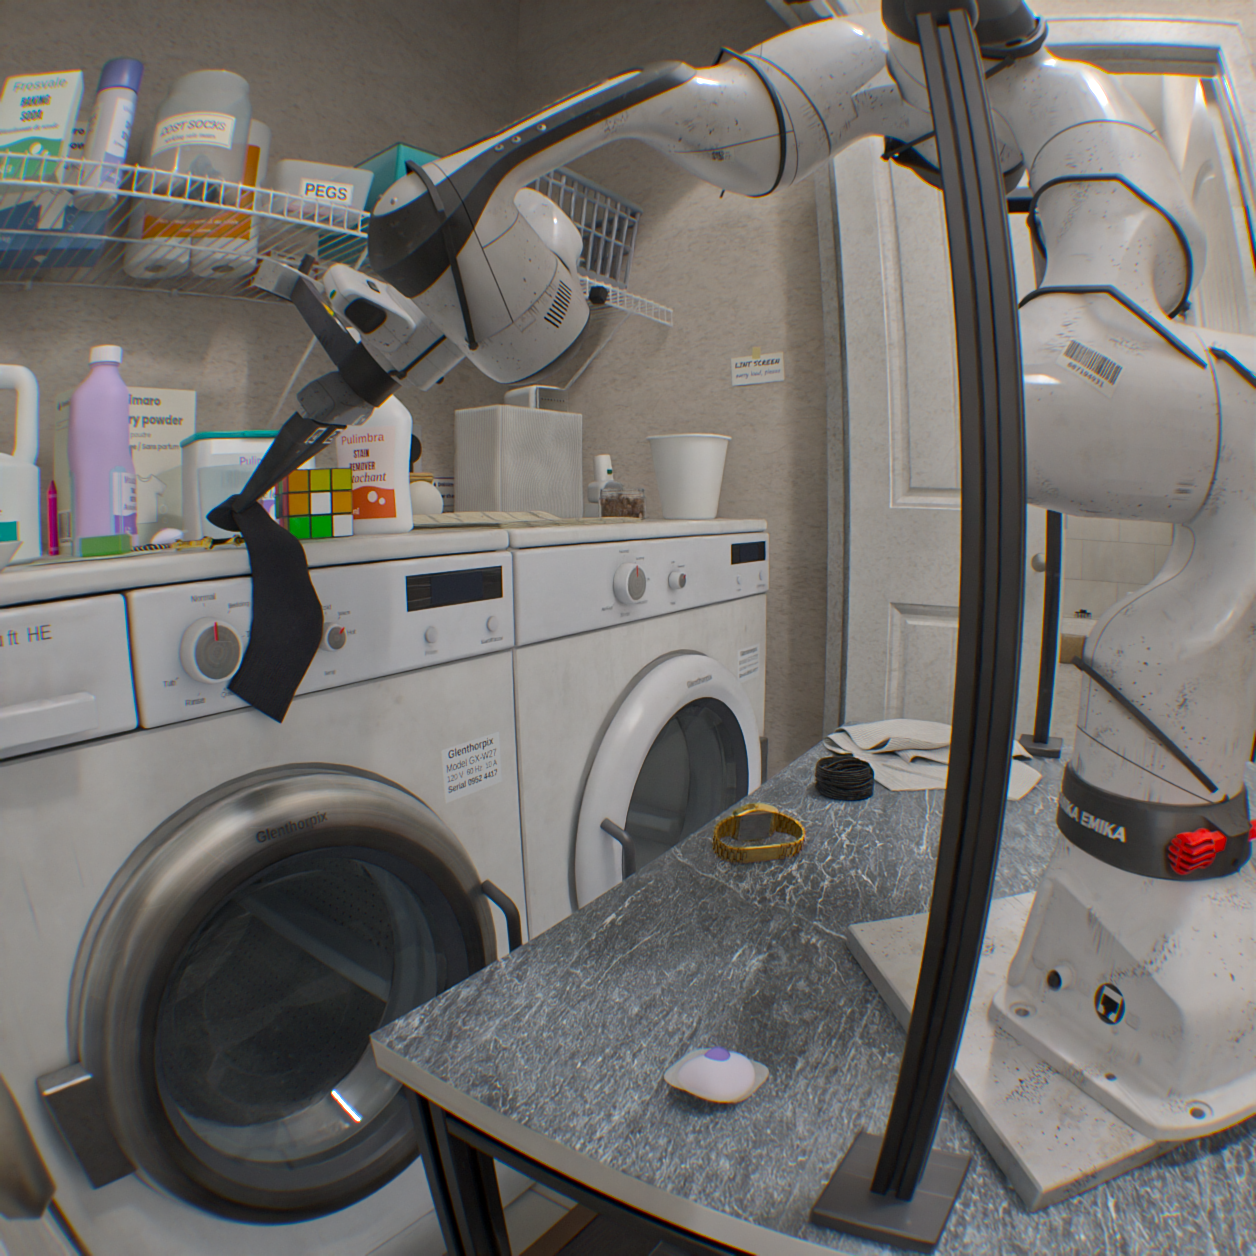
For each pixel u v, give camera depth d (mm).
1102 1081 294
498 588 869
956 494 1256
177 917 516
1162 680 322
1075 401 313
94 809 499
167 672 550
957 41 196
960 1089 331
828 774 801
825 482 1530
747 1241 275
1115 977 319
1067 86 365
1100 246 329
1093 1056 315
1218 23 904
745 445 1617
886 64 463
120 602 511
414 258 438
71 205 835
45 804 462
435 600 792
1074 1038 334
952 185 211
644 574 1072
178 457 1011
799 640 1607
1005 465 219
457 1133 396
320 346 1475
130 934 486
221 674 573
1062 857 379
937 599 1291
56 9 777
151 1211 488
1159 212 319
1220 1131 253
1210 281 1492
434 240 430
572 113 430
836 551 1464
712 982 479
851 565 1370
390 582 742
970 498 226
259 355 1357
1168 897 310
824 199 1360
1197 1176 230
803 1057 394
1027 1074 325
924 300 1226
